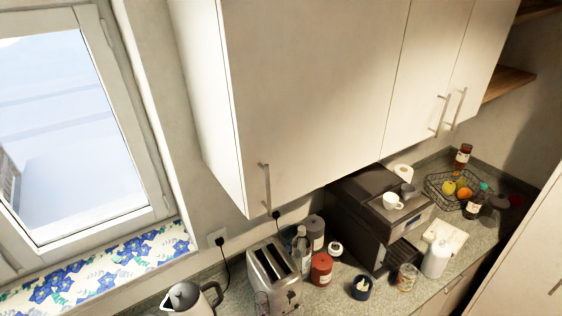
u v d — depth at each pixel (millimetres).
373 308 1271
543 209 1217
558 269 1248
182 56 824
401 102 948
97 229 1258
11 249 1100
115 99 1038
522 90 1657
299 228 1223
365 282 1337
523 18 1200
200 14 605
